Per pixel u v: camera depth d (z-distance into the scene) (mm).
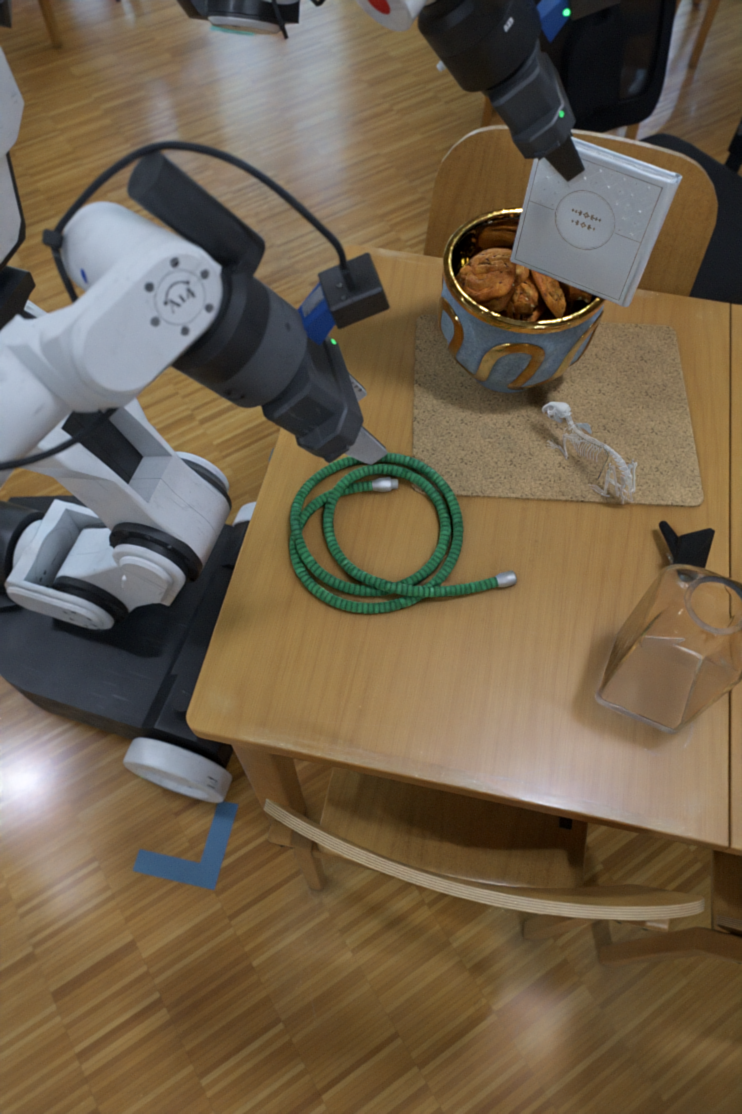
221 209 544
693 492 1053
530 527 1031
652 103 1822
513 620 969
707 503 1050
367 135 2573
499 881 1093
